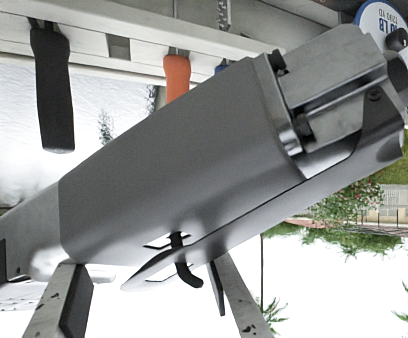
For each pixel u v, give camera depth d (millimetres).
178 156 77
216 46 237
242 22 329
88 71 254
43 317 74
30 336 69
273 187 85
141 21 200
